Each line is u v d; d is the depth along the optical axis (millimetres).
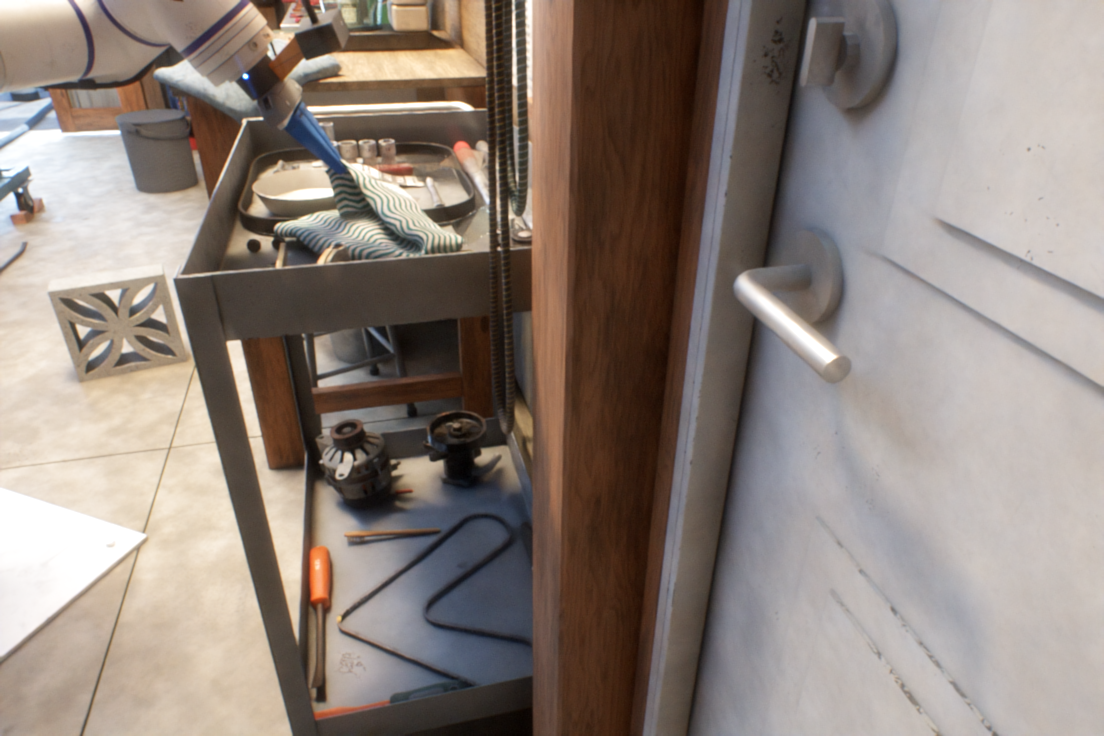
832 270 475
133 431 1996
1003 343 360
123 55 874
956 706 416
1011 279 347
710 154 546
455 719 1139
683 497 672
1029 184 328
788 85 500
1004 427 365
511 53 601
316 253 944
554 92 599
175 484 1809
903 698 454
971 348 380
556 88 592
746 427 630
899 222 416
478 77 1520
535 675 1050
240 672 1356
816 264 490
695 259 588
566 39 550
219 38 834
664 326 669
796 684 590
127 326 2193
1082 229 306
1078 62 299
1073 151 306
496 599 1353
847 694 514
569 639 847
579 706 912
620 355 673
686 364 631
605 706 925
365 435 1523
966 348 383
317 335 2075
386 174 1222
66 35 803
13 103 5586
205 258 839
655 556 764
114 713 1284
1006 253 348
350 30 1790
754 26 475
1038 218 325
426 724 1129
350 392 1813
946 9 366
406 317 794
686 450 653
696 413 623
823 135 480
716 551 720
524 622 1309
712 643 755
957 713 416
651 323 664
